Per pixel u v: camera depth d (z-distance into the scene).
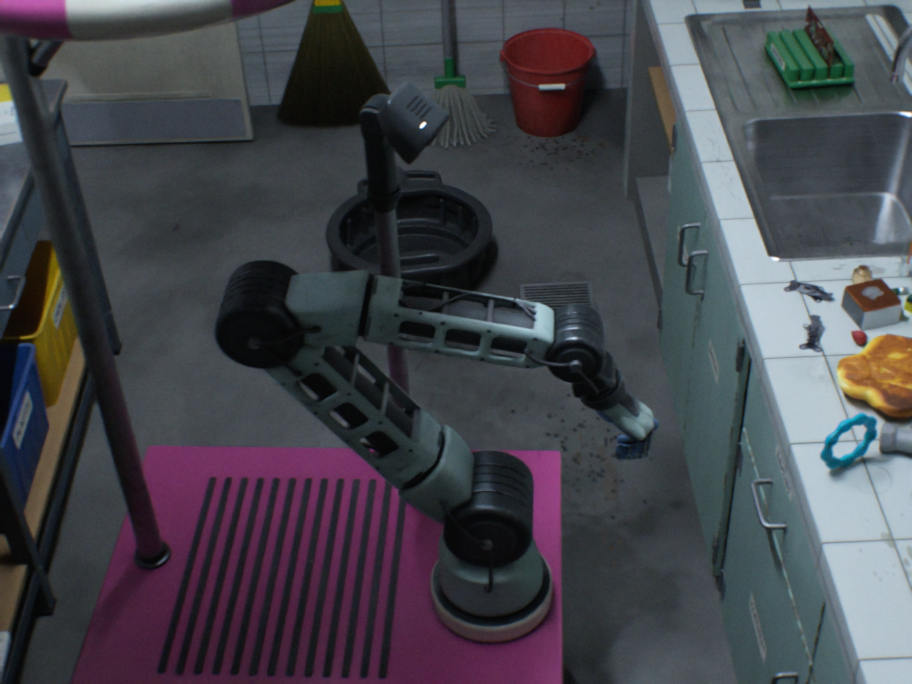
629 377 3.437
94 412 3.412
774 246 2.432
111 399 1.963
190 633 2.077
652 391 3.392
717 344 2.625
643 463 3.197
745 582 2.465
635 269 3.789
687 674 2.729
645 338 3.554
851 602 1.807
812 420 2.082
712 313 2.661
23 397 2.910
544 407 3.362
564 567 2.959
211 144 4.402
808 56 2.909
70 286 1.829
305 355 1.762
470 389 3.424
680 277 3.019
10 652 2.837
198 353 3.577
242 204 4.121
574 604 2.879
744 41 3.053
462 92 4.305
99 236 4.017
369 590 2.132
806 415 2.091
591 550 2.994
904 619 1.782
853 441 2.043
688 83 2.907
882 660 1.733
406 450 1.860
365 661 2.024
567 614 2.859
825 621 1.921
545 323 1.743
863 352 2.119
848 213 2.836
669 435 3.267
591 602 2.881
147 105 4.307
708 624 2.824
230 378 3.493
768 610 2.285
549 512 2.247
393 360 2.185
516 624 2.023
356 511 2.265
